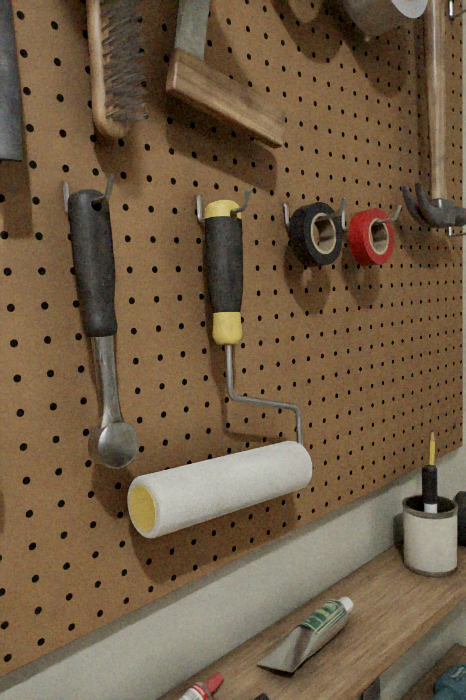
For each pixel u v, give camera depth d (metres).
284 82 0.587
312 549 0.696
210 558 0.549
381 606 0.672
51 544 0.433
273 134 0.520
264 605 0.640
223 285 0.479
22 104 0.401
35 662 0.453
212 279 0.482
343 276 0.674
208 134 0.520
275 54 0.575
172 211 0.496
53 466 0.431
